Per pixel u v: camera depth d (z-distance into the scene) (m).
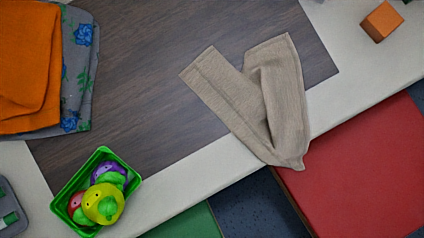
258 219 1.314
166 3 0.827
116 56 0.820
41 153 0.808
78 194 0.761
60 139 0.809
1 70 0.783
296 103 0.812
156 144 0.808
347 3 0.829
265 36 0.822
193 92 0.815
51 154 0.807
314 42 0.822
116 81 0.817
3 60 0.785
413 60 0.821
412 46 0.823
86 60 0.792
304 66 0.818
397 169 1.025
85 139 0.809
